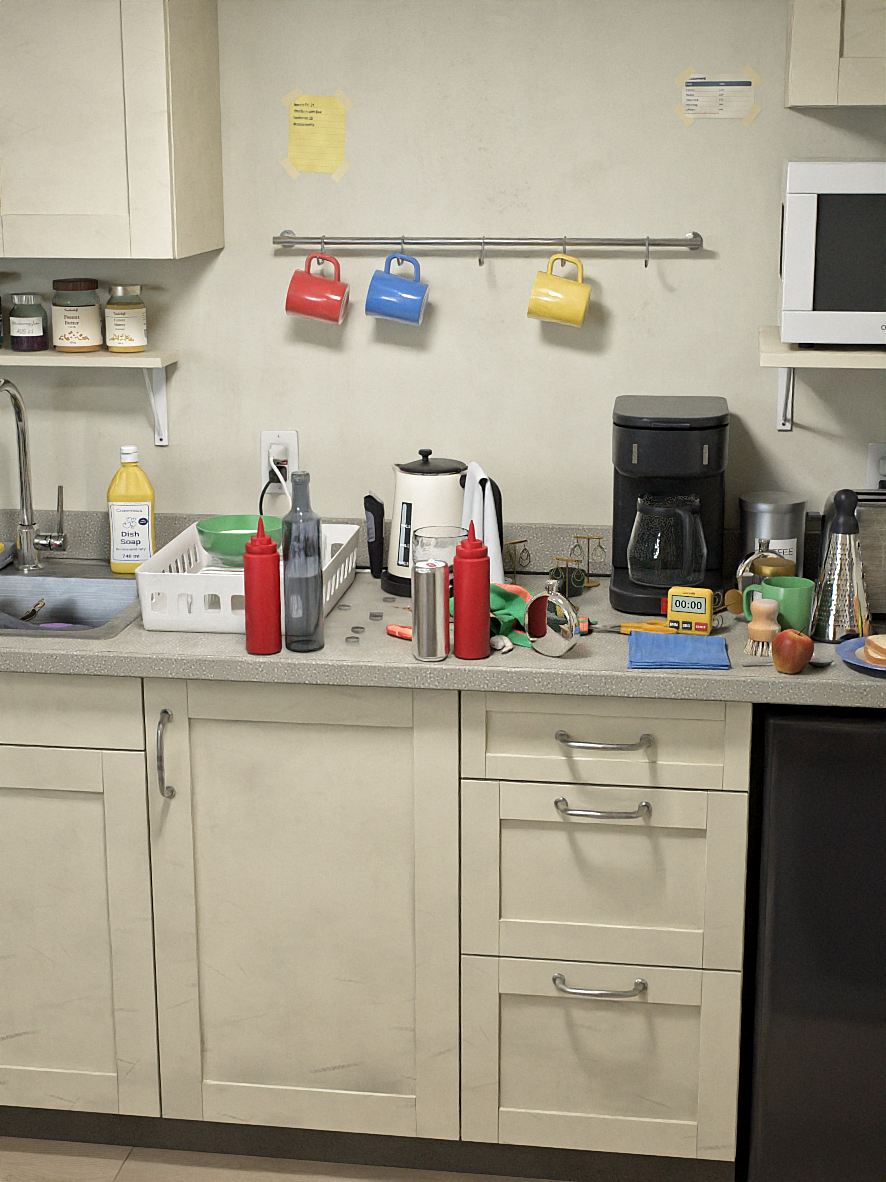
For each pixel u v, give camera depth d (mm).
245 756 2988
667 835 2912
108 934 3099
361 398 3425
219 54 3318
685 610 3004
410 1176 3167
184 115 3120
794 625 2935
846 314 2857
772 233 3246
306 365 3426
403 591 3260
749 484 3354
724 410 3119
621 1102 3030
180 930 3069
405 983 3039
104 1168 3196
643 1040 2999
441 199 3319
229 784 3003
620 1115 3035
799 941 2931
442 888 2981
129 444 3513
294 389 3440
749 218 3246
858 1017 2946
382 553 3389
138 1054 3135
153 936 3088
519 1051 3036
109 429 3512
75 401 3509
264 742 2977
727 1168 3101
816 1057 2972
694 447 3048
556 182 3282
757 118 3206
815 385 3296
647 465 3064
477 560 2849
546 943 2976
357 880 3009
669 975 2957
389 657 2903
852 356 2862
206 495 3513
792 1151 3016
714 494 3246
